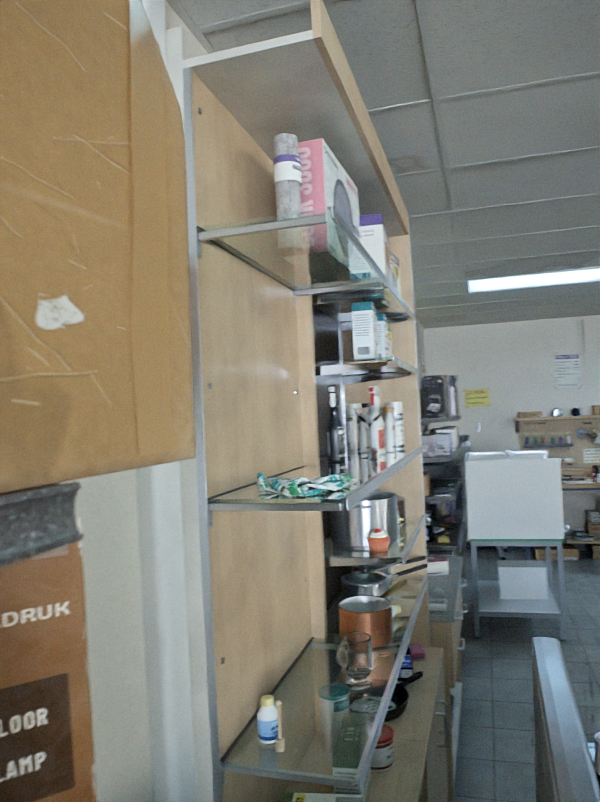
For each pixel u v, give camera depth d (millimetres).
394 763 1739
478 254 4066
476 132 2225
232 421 1423
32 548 312
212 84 1368
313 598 1945
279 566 1683
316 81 1378
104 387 399
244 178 1582
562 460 7230
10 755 495
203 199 1332
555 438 7312
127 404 423
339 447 2046
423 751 1794
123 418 417
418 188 2786
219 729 1260
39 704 511
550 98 1982
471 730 3304
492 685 3837
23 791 498
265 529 1594
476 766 2957
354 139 1691
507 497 4583
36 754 506
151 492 1194
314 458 1952
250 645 1450
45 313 348
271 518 1643
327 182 1565
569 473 7249
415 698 2139
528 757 3002
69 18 373
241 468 1460
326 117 1554
